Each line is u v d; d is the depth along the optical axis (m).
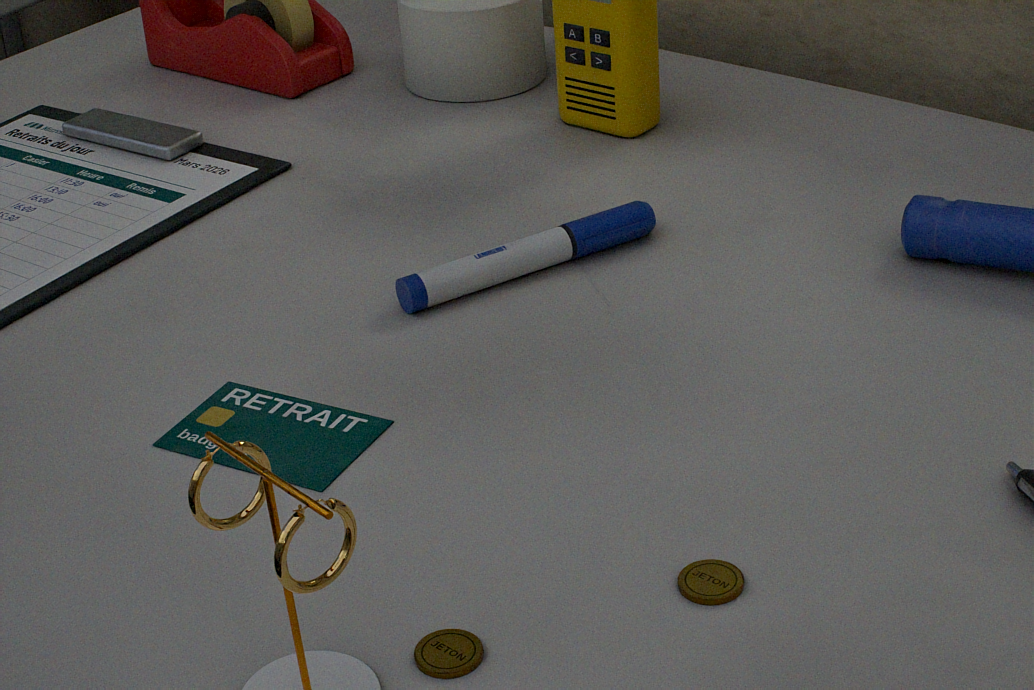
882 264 0.731
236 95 0.989
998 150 0.841
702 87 0.946
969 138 0.857
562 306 0.715
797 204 0.794
